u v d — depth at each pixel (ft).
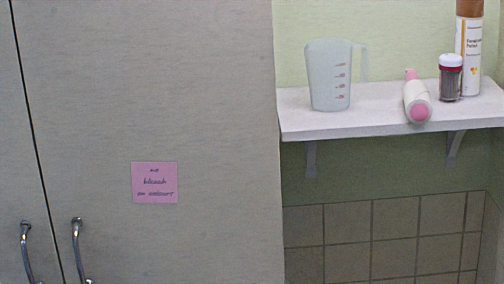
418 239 5.425
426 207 5.306
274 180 3.964
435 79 4.835
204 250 4.137
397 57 4.802
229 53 3.648
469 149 5.120
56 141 3.810
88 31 3.564
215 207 4.020
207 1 3.529
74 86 3.684
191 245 4.119
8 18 3.512
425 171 5.179
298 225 5.320
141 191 3.954
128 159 3.873
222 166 3.915
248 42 3.627
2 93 3.680
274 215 4.058
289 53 4.761
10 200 3.950
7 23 3.523
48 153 3.838
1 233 4.039
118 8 3.522
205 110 3.773
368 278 5.554
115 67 3.652
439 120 4.217
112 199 3.972
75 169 3.885
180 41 3.610
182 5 3.532
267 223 4.078
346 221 5.324
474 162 5.167
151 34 3.587
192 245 4.120
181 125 3.803
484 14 4.693
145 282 4.216
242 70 3.689
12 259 4.117
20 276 4.169
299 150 5.064
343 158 5.106
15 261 4.123
